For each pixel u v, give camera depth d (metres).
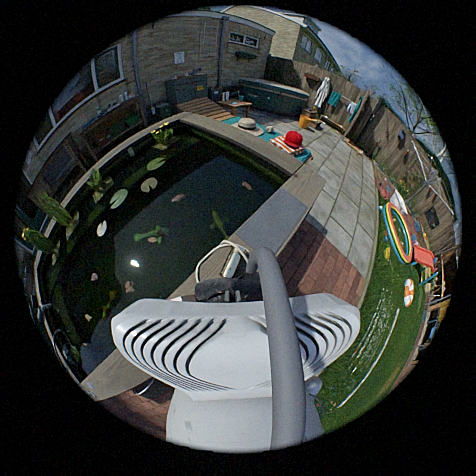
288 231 0.486
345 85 1.391
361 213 1.345
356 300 0.880
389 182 2.139
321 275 0.980
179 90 1.535
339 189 1.465
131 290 0.412
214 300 0.240
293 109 2.226
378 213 1.423
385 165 2.165
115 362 0.190
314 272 0.988
